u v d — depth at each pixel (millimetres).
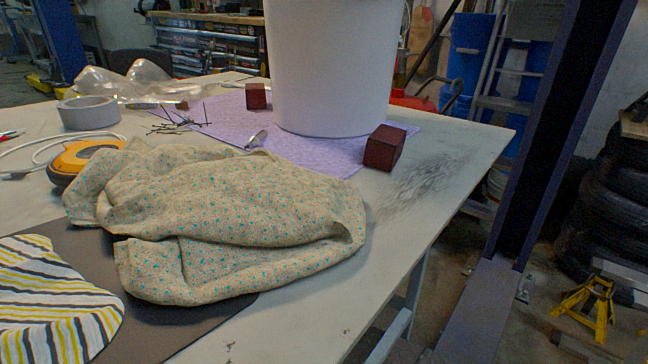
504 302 1257
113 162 432
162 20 2781
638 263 1374
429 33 2004
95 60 5509
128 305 297
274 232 342
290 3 554
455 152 627
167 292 286
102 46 5141
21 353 239
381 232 403
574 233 1573
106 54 5159
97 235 382
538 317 1402
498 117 2037
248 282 303
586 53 1124
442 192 493
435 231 408
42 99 4116
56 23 3796
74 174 440
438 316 1394
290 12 561
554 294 1516
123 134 668
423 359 1041
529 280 1566
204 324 281
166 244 317
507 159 1570
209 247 330
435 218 432
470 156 613
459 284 1557
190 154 505
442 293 1506
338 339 274
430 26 1987
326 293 317
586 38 1110
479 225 1978
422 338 1301
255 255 343
